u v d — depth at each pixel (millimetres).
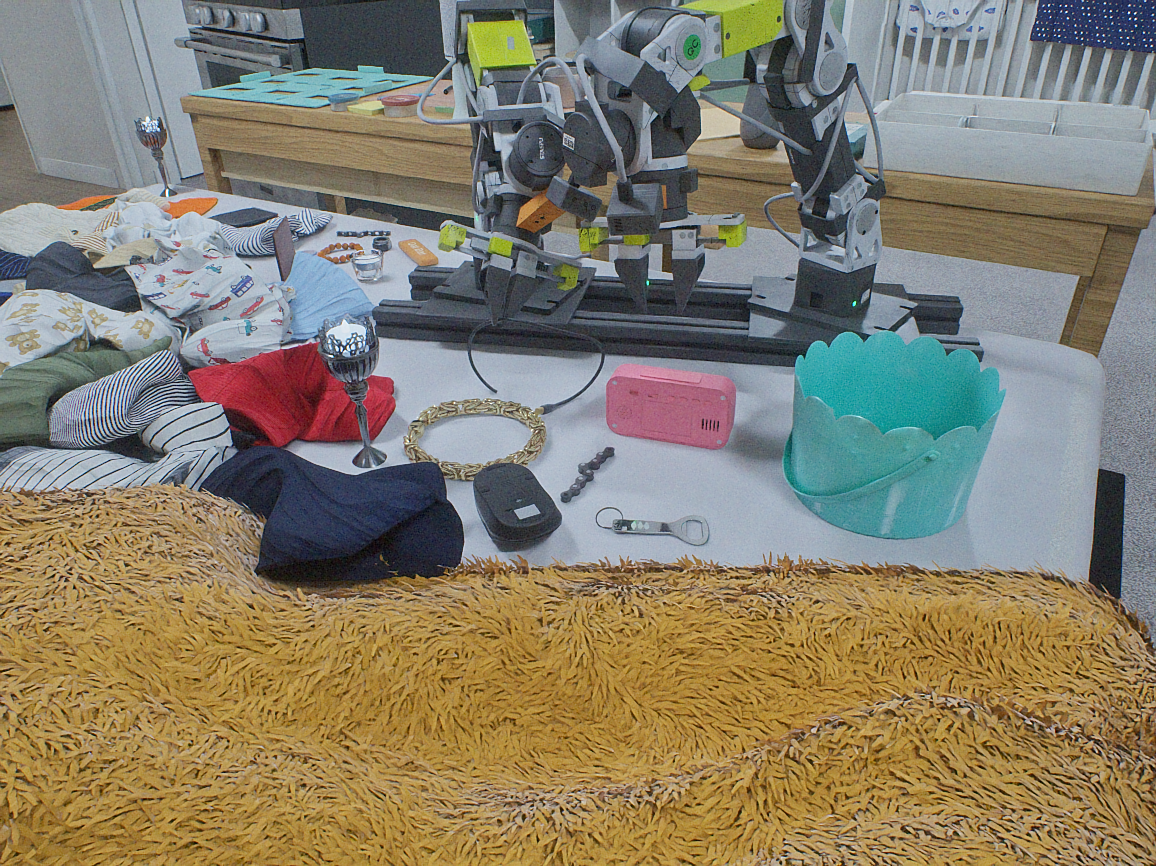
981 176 1171
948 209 1199
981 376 779
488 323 936
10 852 352
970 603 574
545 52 4854
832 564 673
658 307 1179
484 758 501
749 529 769
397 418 957
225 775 420
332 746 470
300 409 909
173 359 899
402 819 438
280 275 1319
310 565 649
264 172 1922
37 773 374
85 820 373
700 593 581
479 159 984
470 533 773
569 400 979
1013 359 1049
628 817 438
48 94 3997
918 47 4114
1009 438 893
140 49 3768
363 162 1720
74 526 521
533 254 937
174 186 1843
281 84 1967
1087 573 751
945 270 2893
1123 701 523
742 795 444
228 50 2544
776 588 656
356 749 471
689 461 869
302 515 626
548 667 531
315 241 1500
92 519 535
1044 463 851
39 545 497
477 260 1111
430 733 497
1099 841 423
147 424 836
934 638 557
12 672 406
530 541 762
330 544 605
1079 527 780
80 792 382
